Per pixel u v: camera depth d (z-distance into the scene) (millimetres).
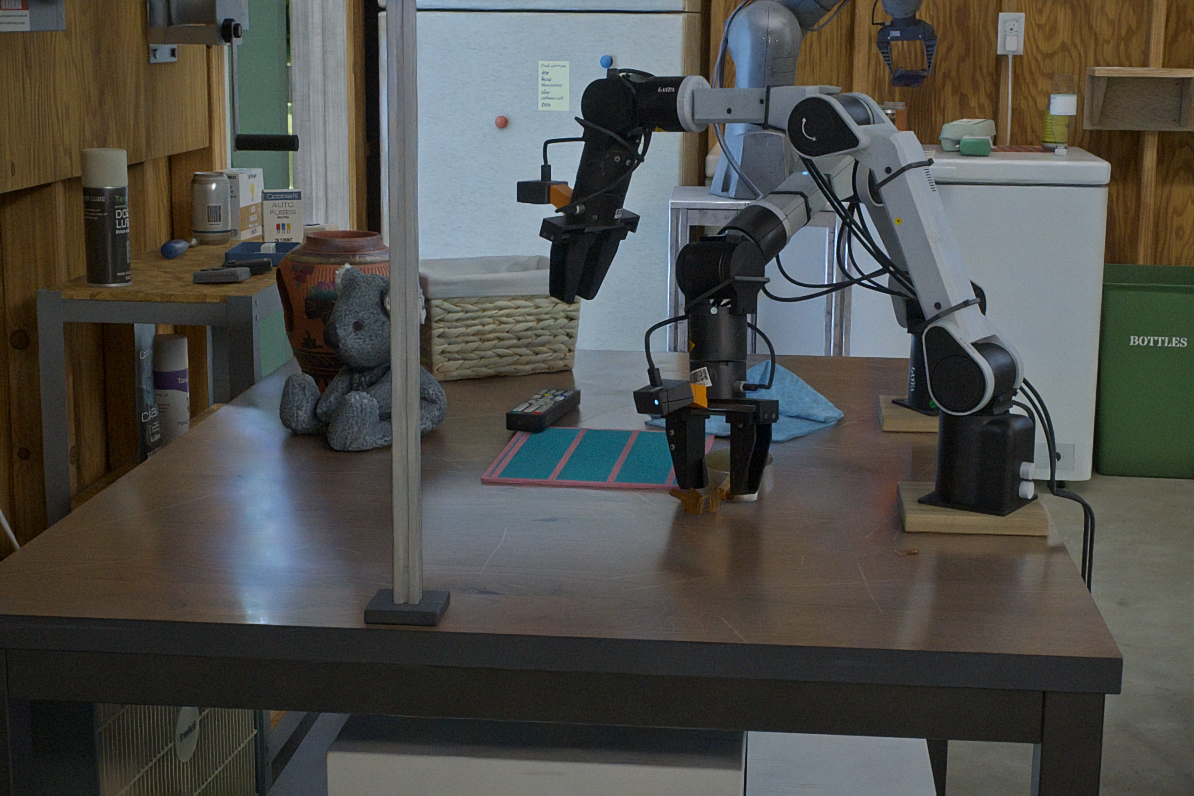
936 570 1706
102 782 2244
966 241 4801
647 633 1527
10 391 2928
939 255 1840
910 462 2115
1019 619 1571
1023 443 1845
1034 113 5471
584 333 4839
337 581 1657
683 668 1514
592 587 1647
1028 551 1770
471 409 2372
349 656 1538
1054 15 5414
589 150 2038
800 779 2474
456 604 1596
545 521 1857
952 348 1823
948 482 1860
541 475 2025
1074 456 4878
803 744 2592
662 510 1902
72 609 1573
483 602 1602
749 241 1900
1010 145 5496
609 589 1641
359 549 1755
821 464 2101
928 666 1495
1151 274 5362
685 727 1534
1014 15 5297
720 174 4469
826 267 4697
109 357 3326
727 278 1882
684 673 1515
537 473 2033
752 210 1954
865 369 2662
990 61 5456
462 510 1895
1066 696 1499
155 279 2899
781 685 1520
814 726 1524
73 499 2913
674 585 1655
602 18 4683
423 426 2188
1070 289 4798
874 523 1861
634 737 1831
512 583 1656
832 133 1857
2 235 2882
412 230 1497
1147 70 5166
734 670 1510
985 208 4781
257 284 2857
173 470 2046
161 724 2412
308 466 2070
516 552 1750
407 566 1556
